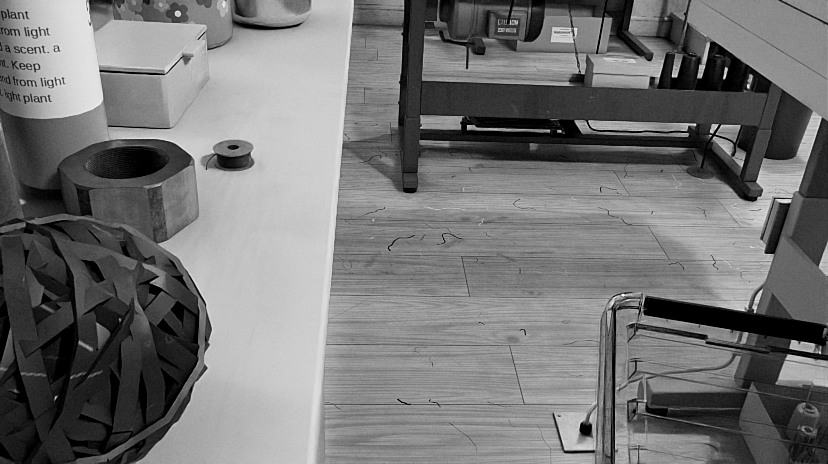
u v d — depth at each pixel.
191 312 0.214
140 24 0.500
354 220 2.099
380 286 1.822
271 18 0.630
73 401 0.181
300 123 0.462
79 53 0.335
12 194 0.292
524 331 1.696
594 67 2.178
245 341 0.276
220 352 0.270
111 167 0.352
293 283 0.311
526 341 1.666
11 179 0.292
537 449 1.387
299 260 0.326
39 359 0.178
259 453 0.230
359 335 1.651
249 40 0.610
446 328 1.691
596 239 2.082
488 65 3.422
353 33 3.760
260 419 0.243
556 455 1.376
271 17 0.630
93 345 0.184
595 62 2.190
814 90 0.876
